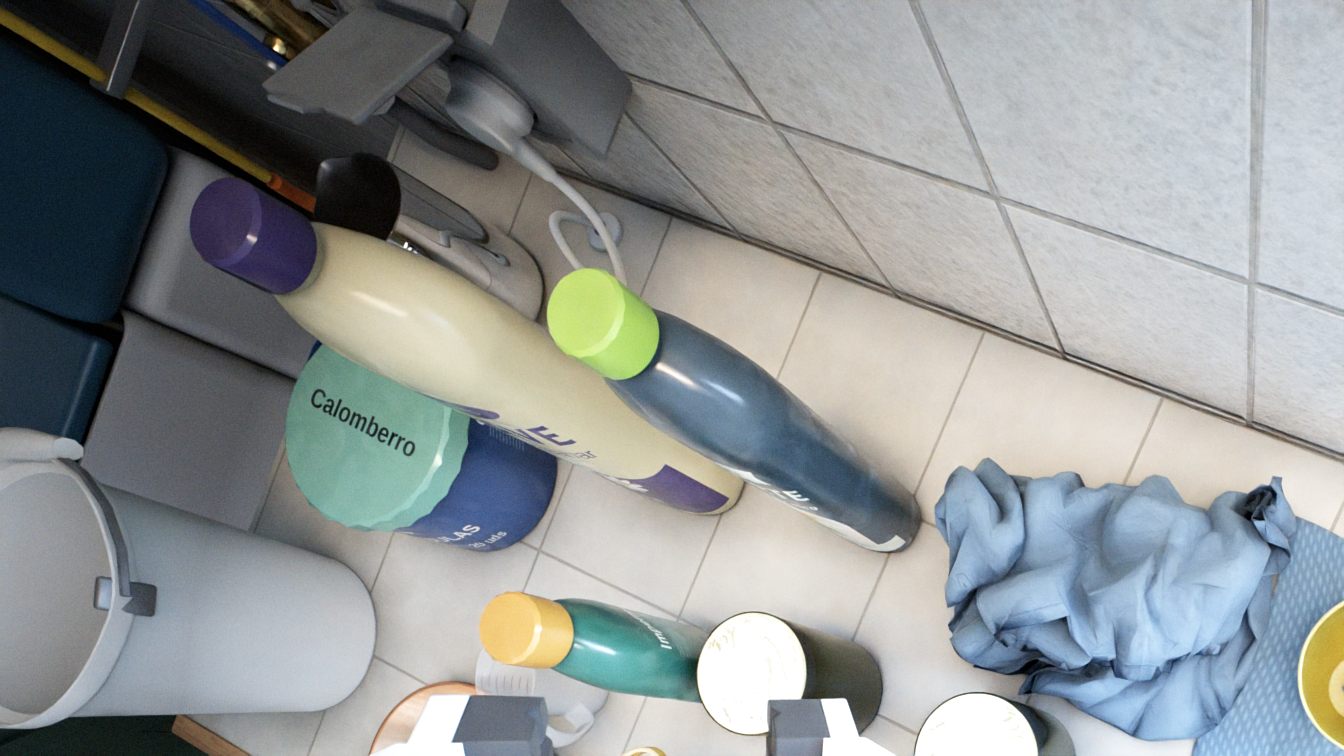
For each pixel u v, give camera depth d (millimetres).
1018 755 439
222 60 748
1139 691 511
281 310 959
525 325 410
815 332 584
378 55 371
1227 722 519
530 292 615
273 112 847
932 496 563
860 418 576
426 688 596
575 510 621
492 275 586
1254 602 490
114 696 517
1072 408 545
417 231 535
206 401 933
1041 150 347
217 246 327
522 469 594
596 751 613
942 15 297
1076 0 265
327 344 384
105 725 1288
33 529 549
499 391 407
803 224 530
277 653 586
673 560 603
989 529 462
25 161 750
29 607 560
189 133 685
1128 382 546
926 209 440
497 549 630
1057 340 530
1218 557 450
